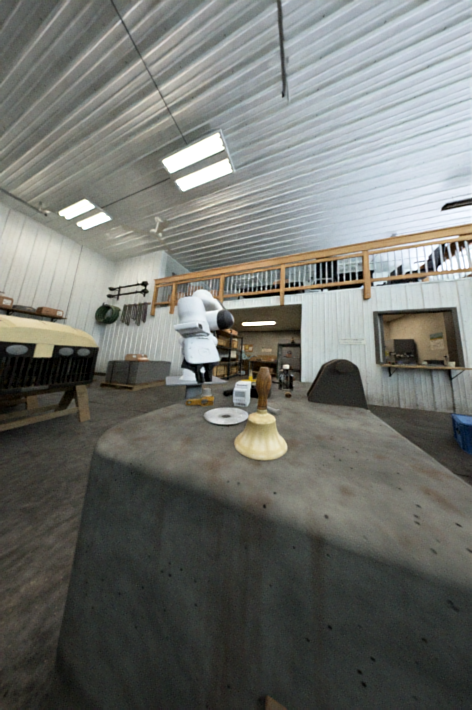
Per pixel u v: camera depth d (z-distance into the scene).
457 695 0.094
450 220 3.777
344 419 0.360
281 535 0.135
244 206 3.591
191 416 0.348
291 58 1.814
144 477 0.188
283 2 1.525
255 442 0.221
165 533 0.169
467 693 0.093
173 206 3.662
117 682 0.160
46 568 0.539
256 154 2.679
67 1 1.553
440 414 2.337
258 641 0.128
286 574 0.129
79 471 0.983
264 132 2.415
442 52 1.751
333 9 1.555
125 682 0.158
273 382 0.866
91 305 5.321
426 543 0.117
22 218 3.988
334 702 0.109
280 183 3.096
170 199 3.500
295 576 0.127
